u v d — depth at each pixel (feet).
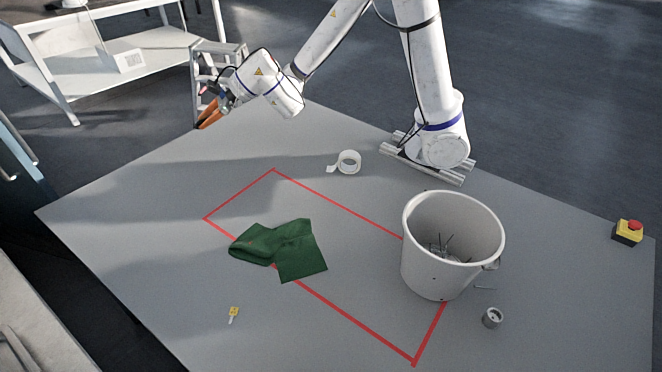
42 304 3.098
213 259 3.664
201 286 3.425
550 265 3.734
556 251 3.877
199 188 4.467
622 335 3.186
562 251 3.880
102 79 11.306
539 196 4.541
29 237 6.757
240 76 3.639
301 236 3.915
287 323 3.170
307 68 3.959
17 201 5.781
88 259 3.623
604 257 3.836
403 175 4.779
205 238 3.868
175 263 3.614
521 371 2.925
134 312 3.209
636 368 2.976
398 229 4.048
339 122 5.747
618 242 4.002
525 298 3.432
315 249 3.787
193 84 9.493
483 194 4.539
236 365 2.892
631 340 3.155
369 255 3.760
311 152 5.110
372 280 3.530
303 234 3.937
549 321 3.262
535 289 3.511
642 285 3.586
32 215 6.002
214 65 10.129
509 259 3.776
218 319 3.180
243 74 3.627
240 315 3.214
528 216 4.266
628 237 3.903
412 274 3.257
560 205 4.427
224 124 5.599
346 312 3.265
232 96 3.793
